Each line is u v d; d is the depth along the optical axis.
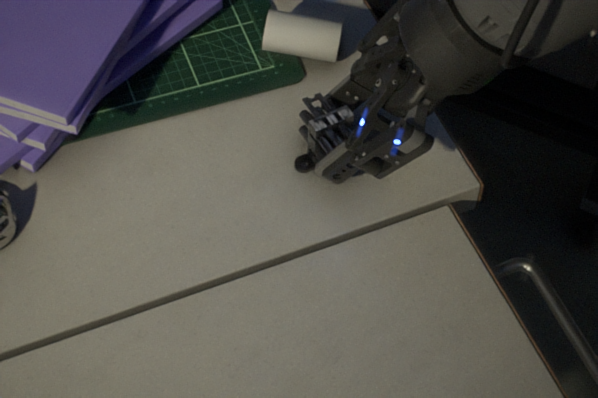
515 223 1.846
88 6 0.964
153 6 0.990
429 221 0.925
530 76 1.718
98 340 0.865
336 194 0.938
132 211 0.927
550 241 1.829
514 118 1.712
